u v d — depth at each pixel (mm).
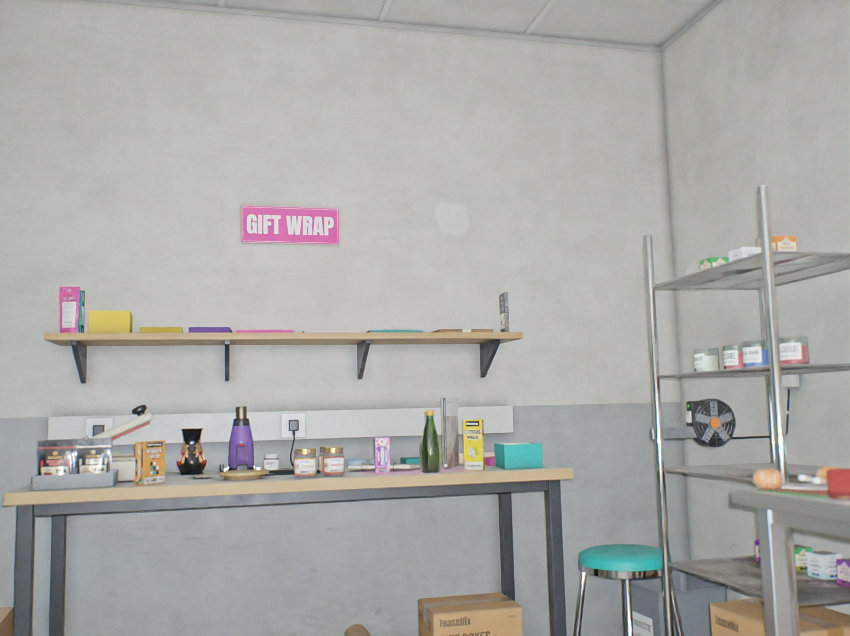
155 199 2915
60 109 2873
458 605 2702
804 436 2611
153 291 2879
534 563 3097
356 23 3165
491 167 3236
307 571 2897
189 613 2789
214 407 2884
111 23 2948
